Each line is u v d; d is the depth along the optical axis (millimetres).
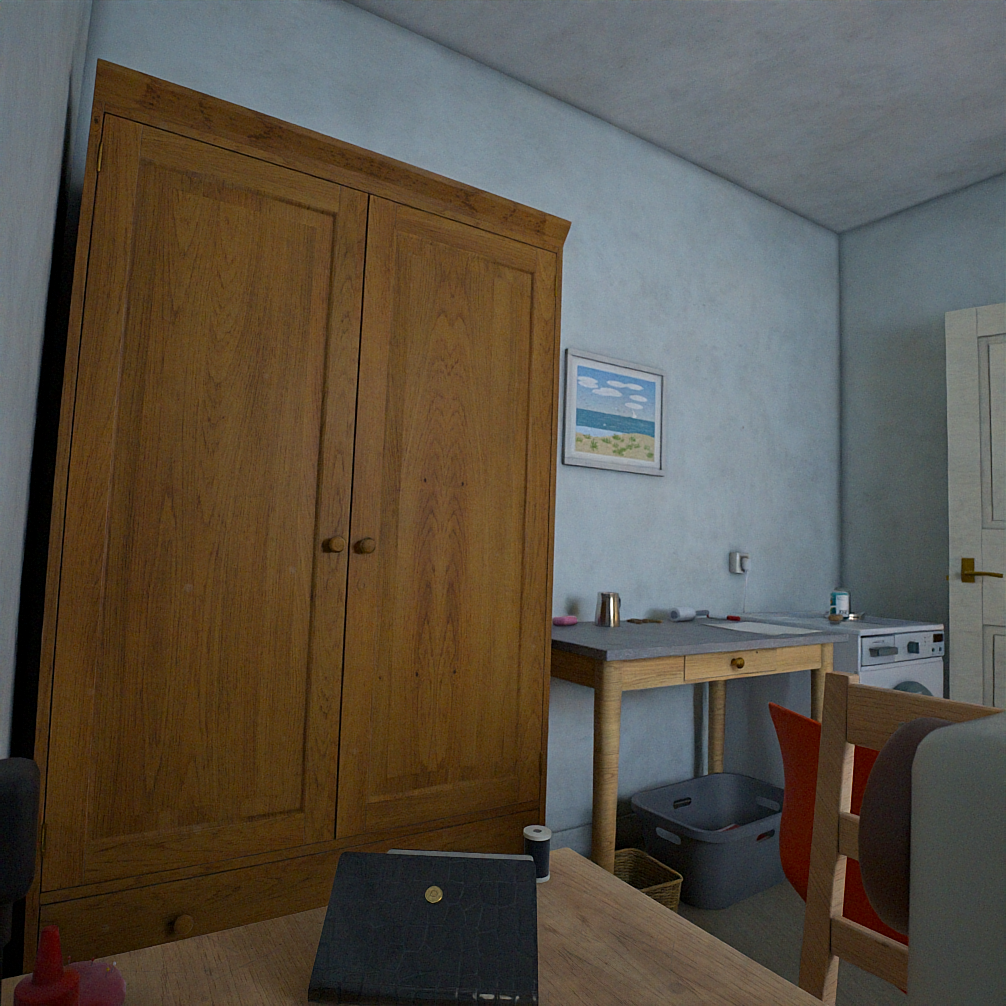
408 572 1537
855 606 3255
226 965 523
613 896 658
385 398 1525
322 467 1442
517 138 2393
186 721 1278
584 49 2238
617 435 2569
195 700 1288
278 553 1385
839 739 846
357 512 1478
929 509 2998
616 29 2142
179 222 1310
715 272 2927
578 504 2465
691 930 600
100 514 1217
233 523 1341
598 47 2226
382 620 1504
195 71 1822
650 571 2641
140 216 1279
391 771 1493
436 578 1574
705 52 2225
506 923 525
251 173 1386
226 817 1314
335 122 2033
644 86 2409
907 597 3051
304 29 1992
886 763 244
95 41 1693
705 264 2895
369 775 1470
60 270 1617
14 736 1300
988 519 2559
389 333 1538
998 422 2557
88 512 1207
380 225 1536
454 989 483
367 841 1456
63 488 1188
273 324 1400
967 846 193
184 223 1315
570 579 2431
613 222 2621
